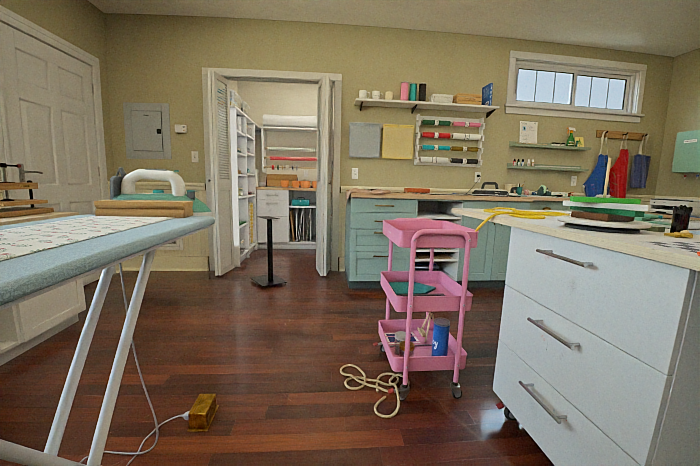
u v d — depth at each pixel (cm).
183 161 323.4
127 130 313.3
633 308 73.0
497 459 111.6
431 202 347.6
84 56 270.3
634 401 71.8
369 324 221.5
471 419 131.7
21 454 46.7
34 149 226.2
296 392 146.9
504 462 110.3
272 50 313.9
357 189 295.7
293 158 476.2
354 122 332.4
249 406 136.4
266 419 129.1
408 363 139.5
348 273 295.6
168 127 316.4
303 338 199.0
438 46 327.3
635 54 346.9
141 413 129.1
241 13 297.8
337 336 202.8
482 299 275.6
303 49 316.4
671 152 357.2
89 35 276.7
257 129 472.6
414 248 130.8
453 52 329.6
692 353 64.2
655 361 67.3
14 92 207.9
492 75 336.9
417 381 157.6
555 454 96.6
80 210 274.2
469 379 159.8
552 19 290.0
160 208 81.3
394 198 281.4
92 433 117.0
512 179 357.6
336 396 144.9
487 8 277.8
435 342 148.1
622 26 293.7
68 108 256.9
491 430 125.6
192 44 306.4
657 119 361.8
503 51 333.8
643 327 70.4
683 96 342.8
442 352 147.3
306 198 505.8
